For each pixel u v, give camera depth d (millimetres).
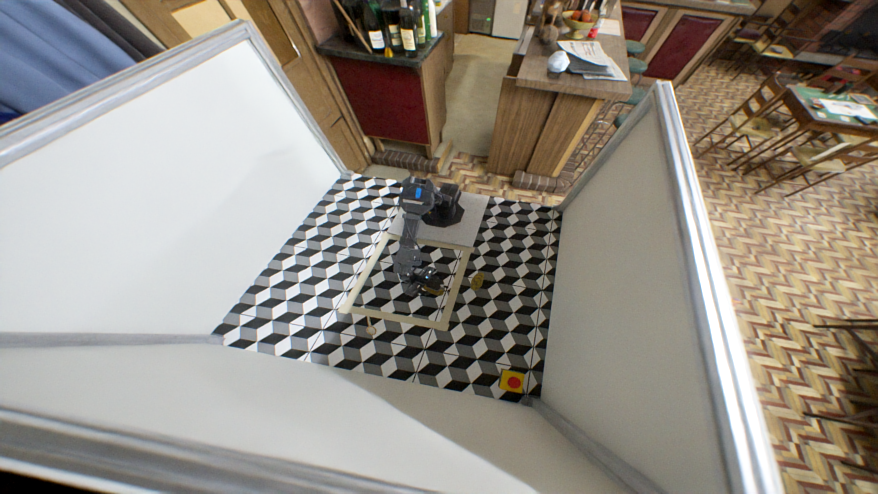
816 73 4066
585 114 1751
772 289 2050
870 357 1806
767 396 1633
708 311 302
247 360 671
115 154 513
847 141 2467
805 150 2347
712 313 301
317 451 298
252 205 833
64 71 673
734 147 3046
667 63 3202
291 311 879
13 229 428
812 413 1558
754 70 4230
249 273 899
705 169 2797
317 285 933
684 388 331
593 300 642
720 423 257
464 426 478
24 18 606
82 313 535
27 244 445
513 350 855
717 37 2882
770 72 3832
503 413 624
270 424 342
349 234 1057
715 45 3022
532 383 807
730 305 308
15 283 445
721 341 291
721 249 2231
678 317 373
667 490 312
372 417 436
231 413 353
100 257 536
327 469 227
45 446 211
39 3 595
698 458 288
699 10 2699
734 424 243
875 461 1485
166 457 207
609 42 1885
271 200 897
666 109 538
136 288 608
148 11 848
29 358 412
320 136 991
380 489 217
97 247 527
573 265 850
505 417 592
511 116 1897
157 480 200
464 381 798
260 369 607
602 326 565
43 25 625
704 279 325
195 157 644
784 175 2711
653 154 574
